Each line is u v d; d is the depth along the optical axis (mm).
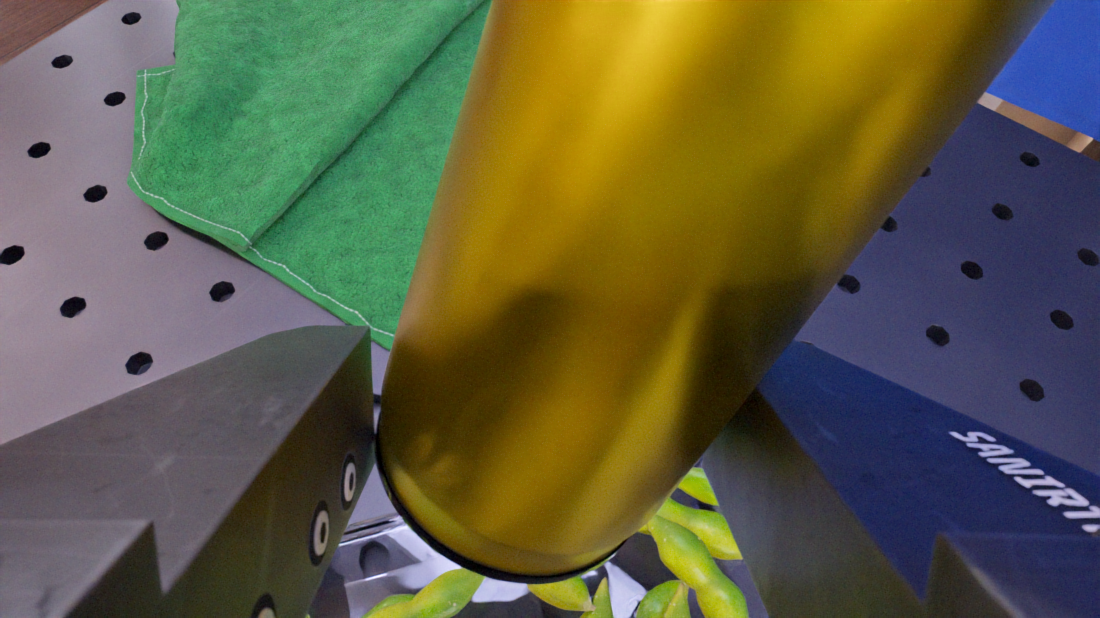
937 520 69
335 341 115
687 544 235
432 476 107
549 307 82
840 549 72
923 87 63
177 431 83
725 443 116
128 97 437
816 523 78
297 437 86
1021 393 367
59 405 340
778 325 84
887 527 68
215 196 389
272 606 78
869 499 72
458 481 104
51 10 1559
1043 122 983
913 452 83
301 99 423
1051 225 422
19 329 359
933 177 436
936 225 418
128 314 366
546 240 78
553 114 71
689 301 77
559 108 71
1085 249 416
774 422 93
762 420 98
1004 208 430
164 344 358
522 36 72
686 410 91
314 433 93
